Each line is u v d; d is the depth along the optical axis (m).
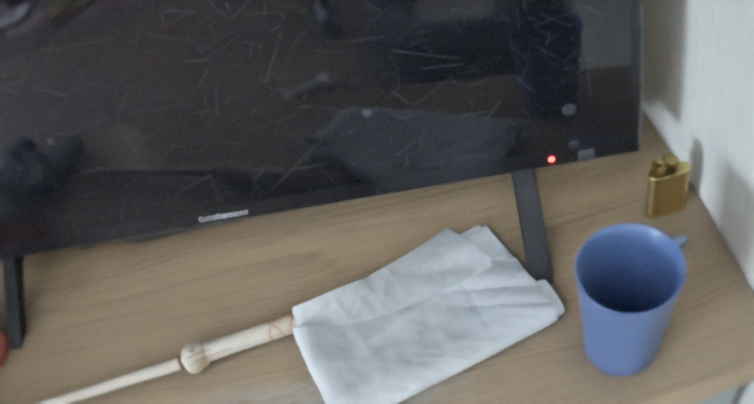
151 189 0.572
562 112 0.519
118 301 0.638
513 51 0.479
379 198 0.656
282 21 0.460
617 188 0.596
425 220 0.623
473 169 0.562
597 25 0.462
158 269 0.656
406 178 0.568
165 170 0.557
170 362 0.550
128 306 0.630
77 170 0.554
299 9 0.454
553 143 0.541
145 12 0.449
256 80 0.495
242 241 0.657
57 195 0.576
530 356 0.502
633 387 0.461
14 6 0.436
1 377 0.598
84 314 0.635
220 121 0.521
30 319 0.647
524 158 0.554
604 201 0.589
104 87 0.494
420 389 0.493
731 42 0.430
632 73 0.492
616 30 0.464
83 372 0.584
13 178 0.559
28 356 0.611
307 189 0.575
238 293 0.612
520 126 0.529
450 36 0.471
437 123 0.526
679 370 0.459
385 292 0.560
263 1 0.448
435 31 0.468
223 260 0.645
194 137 0.532
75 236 0.616
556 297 0.518
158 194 0.576
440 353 0.505
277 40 0.471
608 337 0.430
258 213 0.596
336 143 0.539
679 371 0.459
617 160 0.619
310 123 0.525
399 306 0.555
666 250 0.433
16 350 0.620
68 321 0.633
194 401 0.539
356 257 0.611
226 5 0.449
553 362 0.493
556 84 0.500
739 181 0.477
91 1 0.440
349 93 0.505
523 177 0.562
